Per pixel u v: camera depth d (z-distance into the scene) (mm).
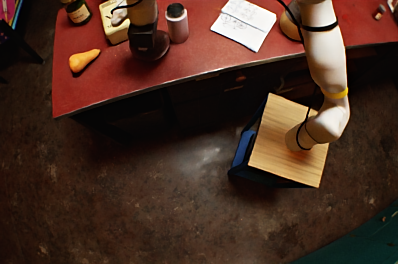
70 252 1402
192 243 1435
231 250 1417
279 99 900
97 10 807
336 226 1423
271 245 1416
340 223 1427
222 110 1263
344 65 408
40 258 1370
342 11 801
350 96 1673
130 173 1556
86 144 1609
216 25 758
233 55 737
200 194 1517
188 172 1554
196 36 758
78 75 733
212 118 1366
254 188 1520
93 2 821
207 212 1487
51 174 1553
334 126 533
